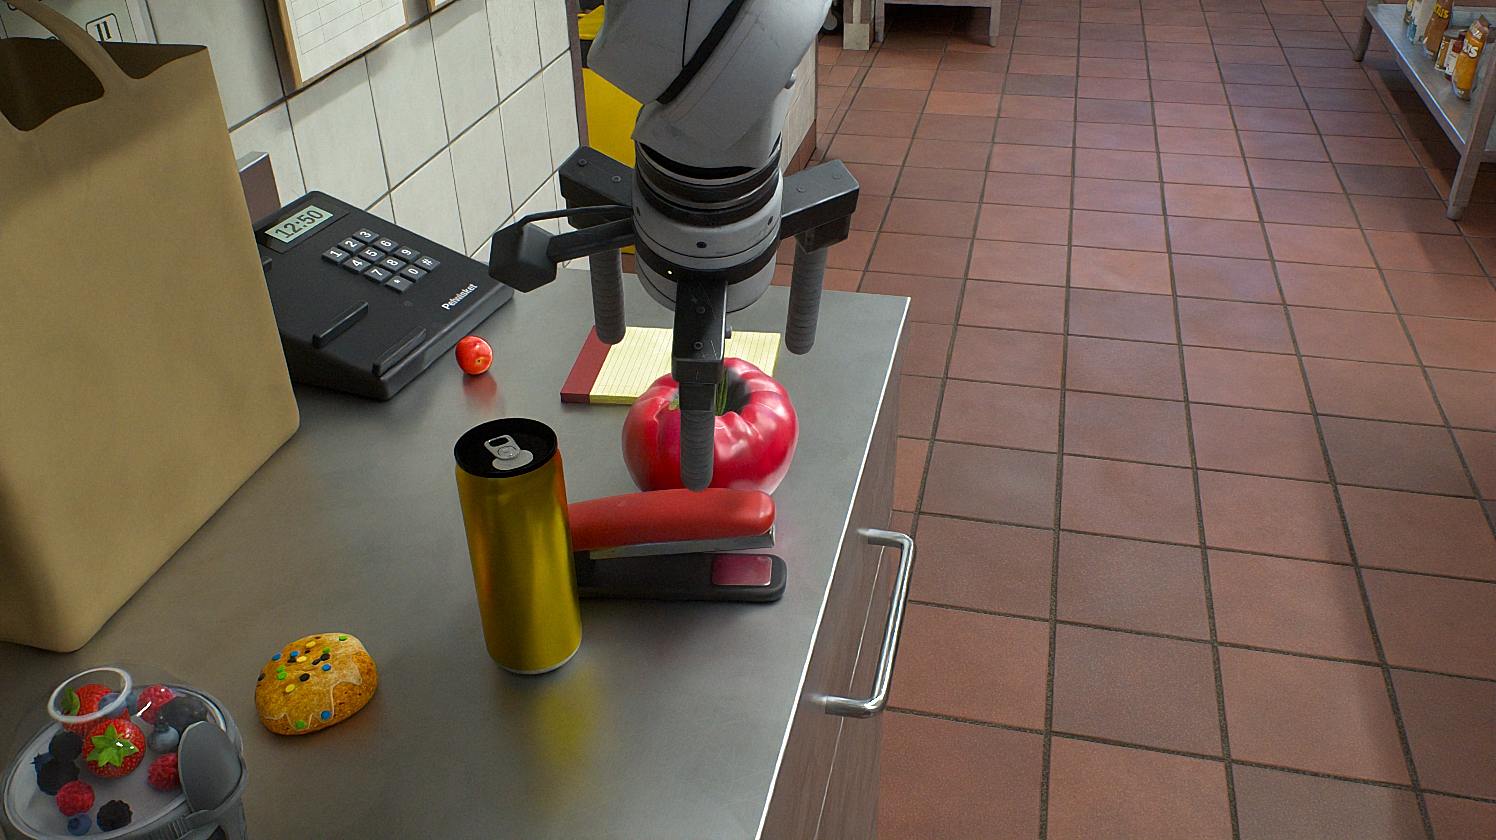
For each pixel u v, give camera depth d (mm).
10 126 616
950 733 1830
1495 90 3150
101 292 677
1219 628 2006
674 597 715
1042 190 3589
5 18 837
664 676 666
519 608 638
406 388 931
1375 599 2056
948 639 2000
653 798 596
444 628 703
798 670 667
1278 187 3566
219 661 684
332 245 1019
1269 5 5269
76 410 669
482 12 1547
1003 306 2979
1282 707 1856
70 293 655
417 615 713
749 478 731
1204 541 2200
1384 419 2519
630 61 456
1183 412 2559
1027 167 3745
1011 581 2118
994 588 2104
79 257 658
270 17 1129
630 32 446
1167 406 2580
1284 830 1667
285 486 826
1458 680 1894
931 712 1867
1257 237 3279
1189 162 3748
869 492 913
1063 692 1894
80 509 681
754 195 534
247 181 1089
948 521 2265
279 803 599
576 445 859
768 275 590
